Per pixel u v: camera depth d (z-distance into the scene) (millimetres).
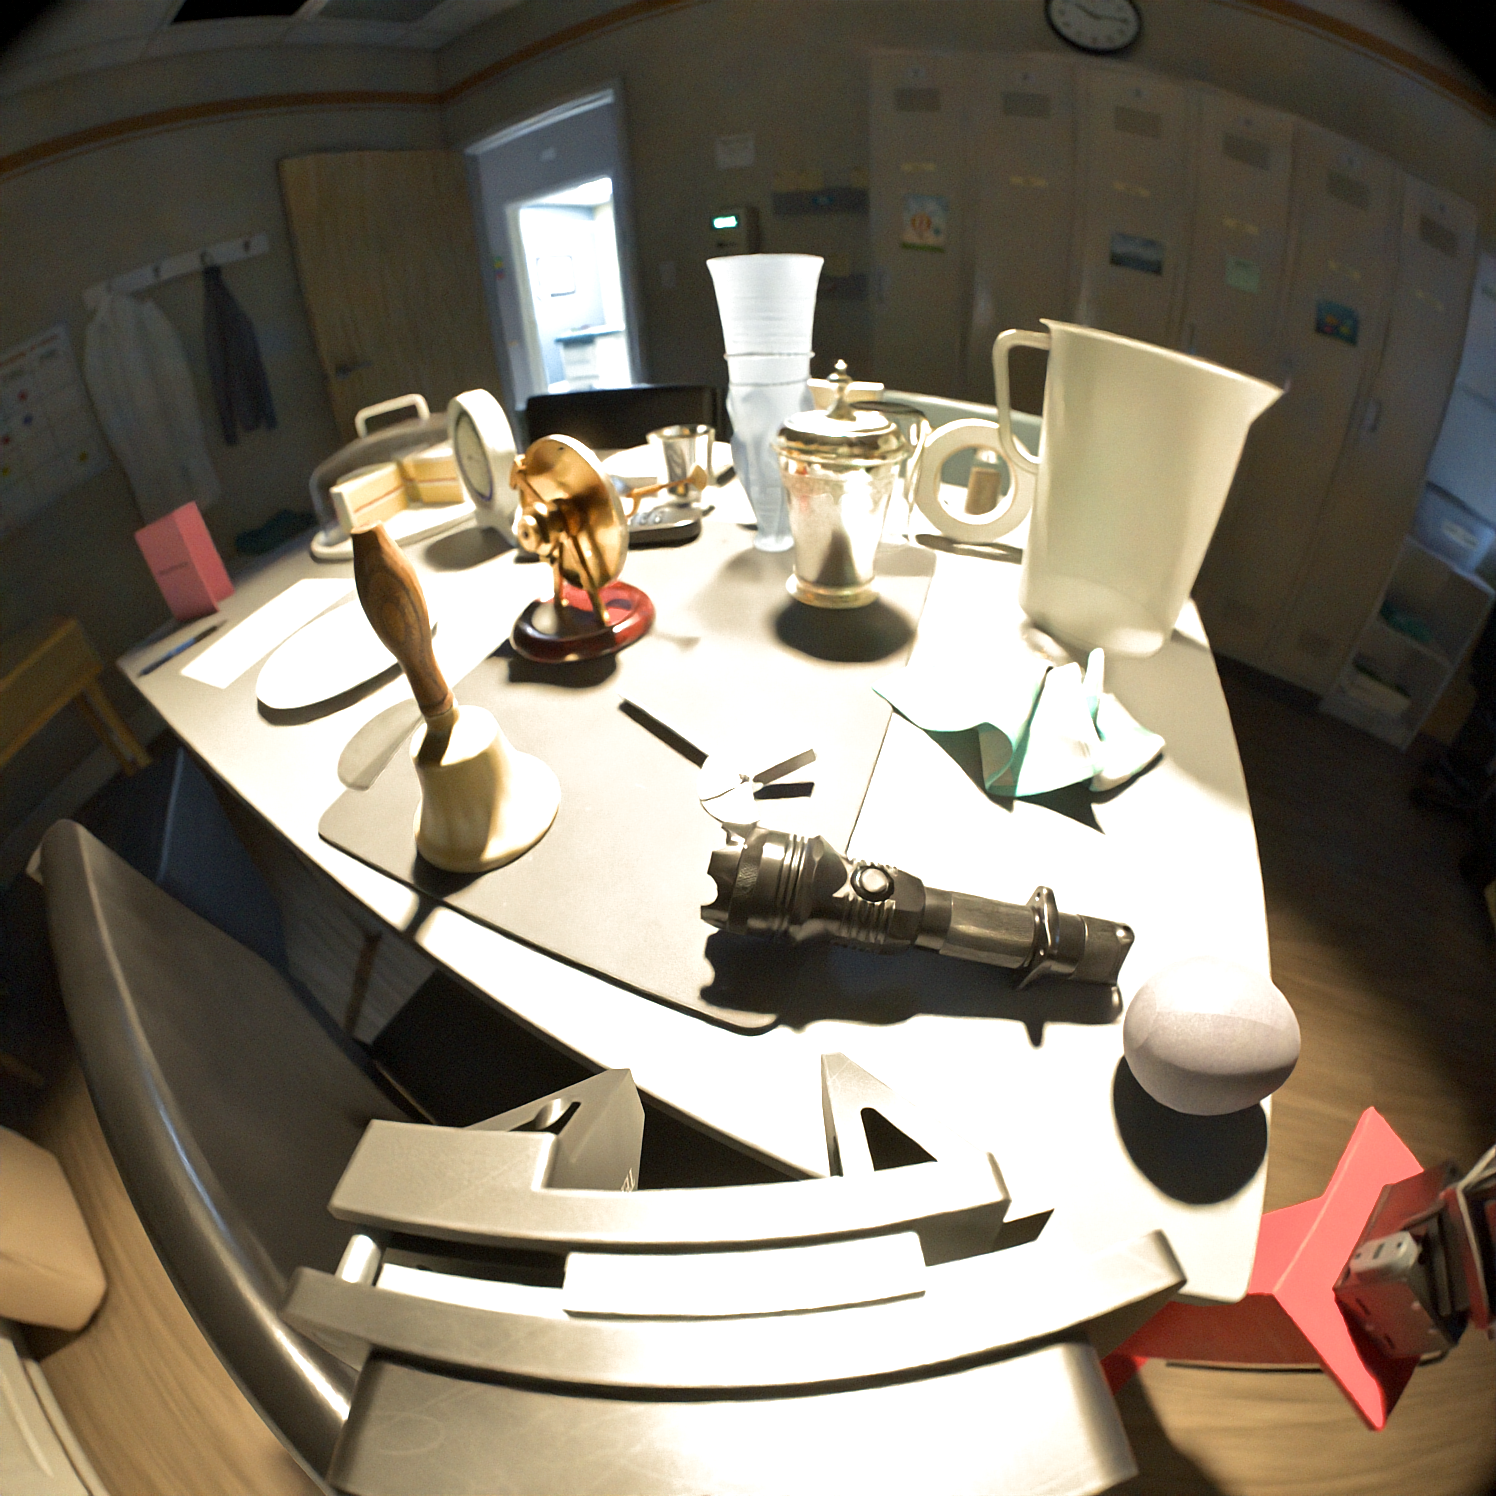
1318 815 1142
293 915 1133
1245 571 1326
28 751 1222
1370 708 1327
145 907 215
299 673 428
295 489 1972
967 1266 52
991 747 307
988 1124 180
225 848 903
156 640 568
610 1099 96
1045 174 882
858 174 1290
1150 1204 146
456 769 247
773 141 1312
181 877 672
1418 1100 582
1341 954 862
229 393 1452
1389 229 406
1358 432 847
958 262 1189
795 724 331
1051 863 257
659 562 498
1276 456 1059
